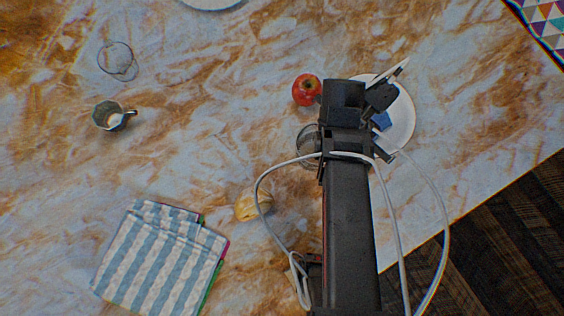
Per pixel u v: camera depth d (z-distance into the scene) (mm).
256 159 837
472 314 1526
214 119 855
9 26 897
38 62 879
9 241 792
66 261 785
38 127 846
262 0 922
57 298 770
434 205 821
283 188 824
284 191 823
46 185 818
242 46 895
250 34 902
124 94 865
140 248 731
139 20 906
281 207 815
